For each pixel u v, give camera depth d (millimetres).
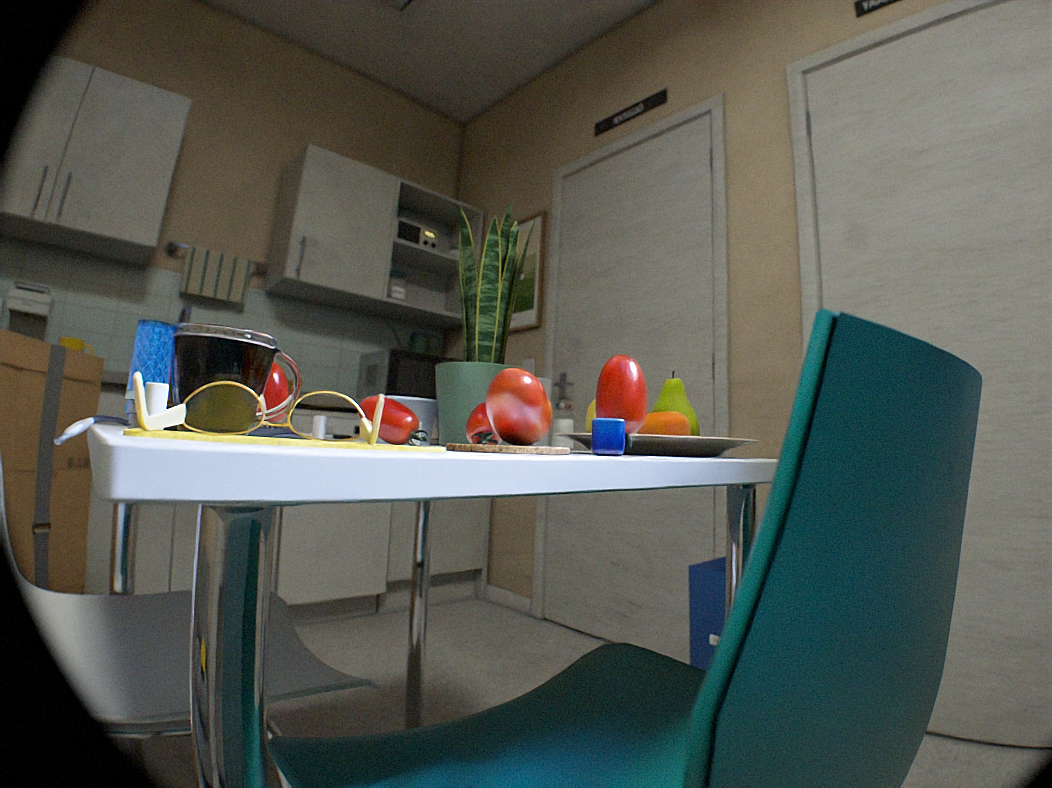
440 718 1349
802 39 1830
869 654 217
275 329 2486
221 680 239
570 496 2270
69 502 999
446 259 2911
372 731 1246
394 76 2953
